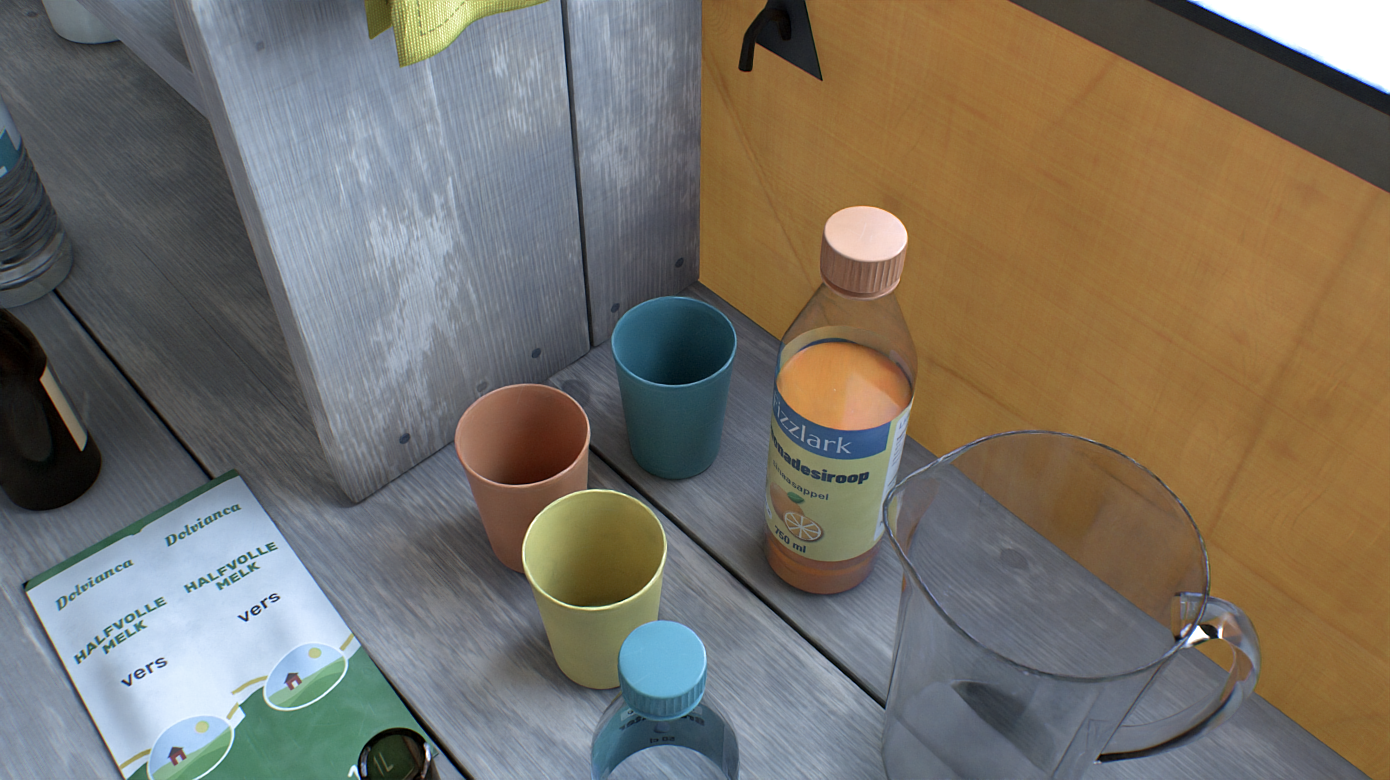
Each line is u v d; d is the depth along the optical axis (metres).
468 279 0.732
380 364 0.719
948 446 0.889
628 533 0.679
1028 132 0.676
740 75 0.839
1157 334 0.683
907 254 0.810
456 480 0.793
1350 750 0.737
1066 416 0.777
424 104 0.633
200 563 0.740
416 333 0.726
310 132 0.592
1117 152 0.638
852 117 0.777
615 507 0.668
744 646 0.715
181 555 0.744
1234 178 0.594
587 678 0.683
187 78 0.583
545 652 0.711
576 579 0.707
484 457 0.729
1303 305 0.602
